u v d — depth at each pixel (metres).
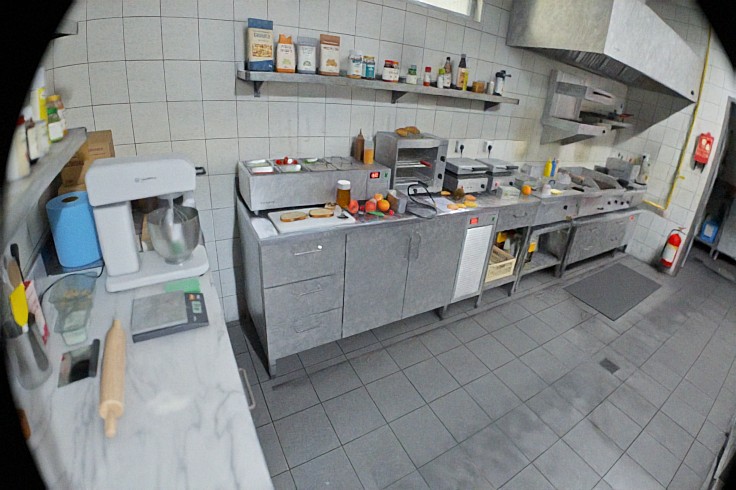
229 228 2.298
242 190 2.091
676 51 2.852
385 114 2.590
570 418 2.124
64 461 0.659
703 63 3.375
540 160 3.844
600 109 4.133
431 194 2.681
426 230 2.335
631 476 1.779
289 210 2.078
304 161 2.335
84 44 1.473
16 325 0.797
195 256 1.415
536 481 1.744
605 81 3.969
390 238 2.190
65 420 0.747
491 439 1.952
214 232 2.254
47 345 0.935
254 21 1.787
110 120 1.690
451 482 1.711
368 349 2.485
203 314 1.144
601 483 1.742
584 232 3.641
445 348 2.586
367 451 1.815
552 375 2.450
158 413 0.826
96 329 1.036
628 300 3.500
